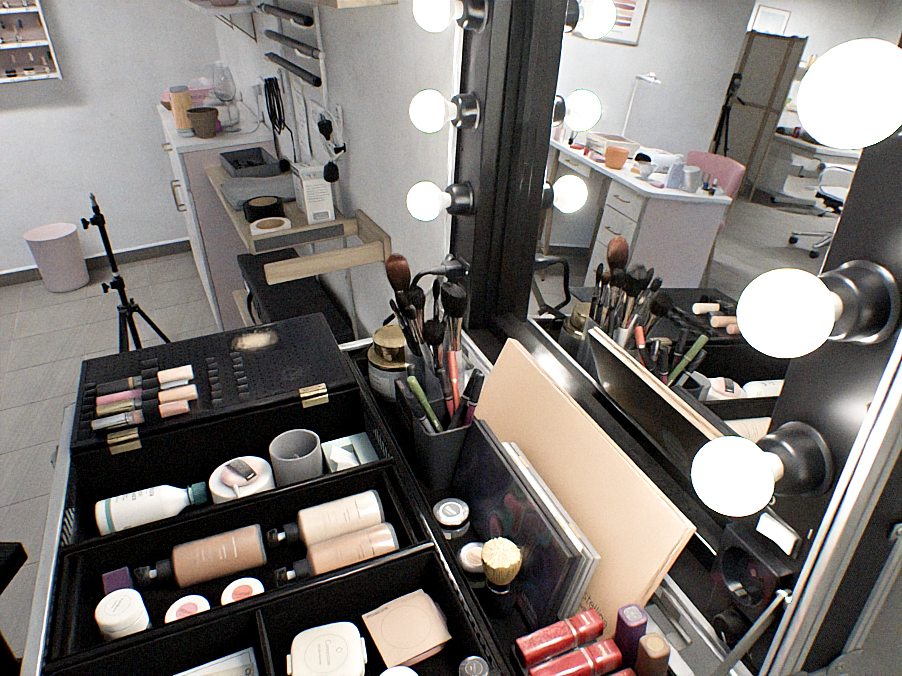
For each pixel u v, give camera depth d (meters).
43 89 3.277
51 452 2.377
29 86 3.249
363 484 0.745
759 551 0.465
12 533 2.052
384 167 1.558
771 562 0.457
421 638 0.596
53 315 3.274
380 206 1.657
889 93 0.288
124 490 0.816
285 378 0.879
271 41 2.329
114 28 3.287
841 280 0.362
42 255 3.371
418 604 0.626
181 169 2.571
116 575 0.664
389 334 0.889
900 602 0.585
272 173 2.267
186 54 3.462
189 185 2.606
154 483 0.827
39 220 3.518
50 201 3.500
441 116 0.792
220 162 2.597
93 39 3.272
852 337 0.366
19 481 2.253
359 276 2.007
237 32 2.898
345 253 1.612
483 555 0.577
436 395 0.852
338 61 1.684
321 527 0.694
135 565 0.685
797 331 0.340
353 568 0.623
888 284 0.361
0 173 3.356
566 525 0.597
